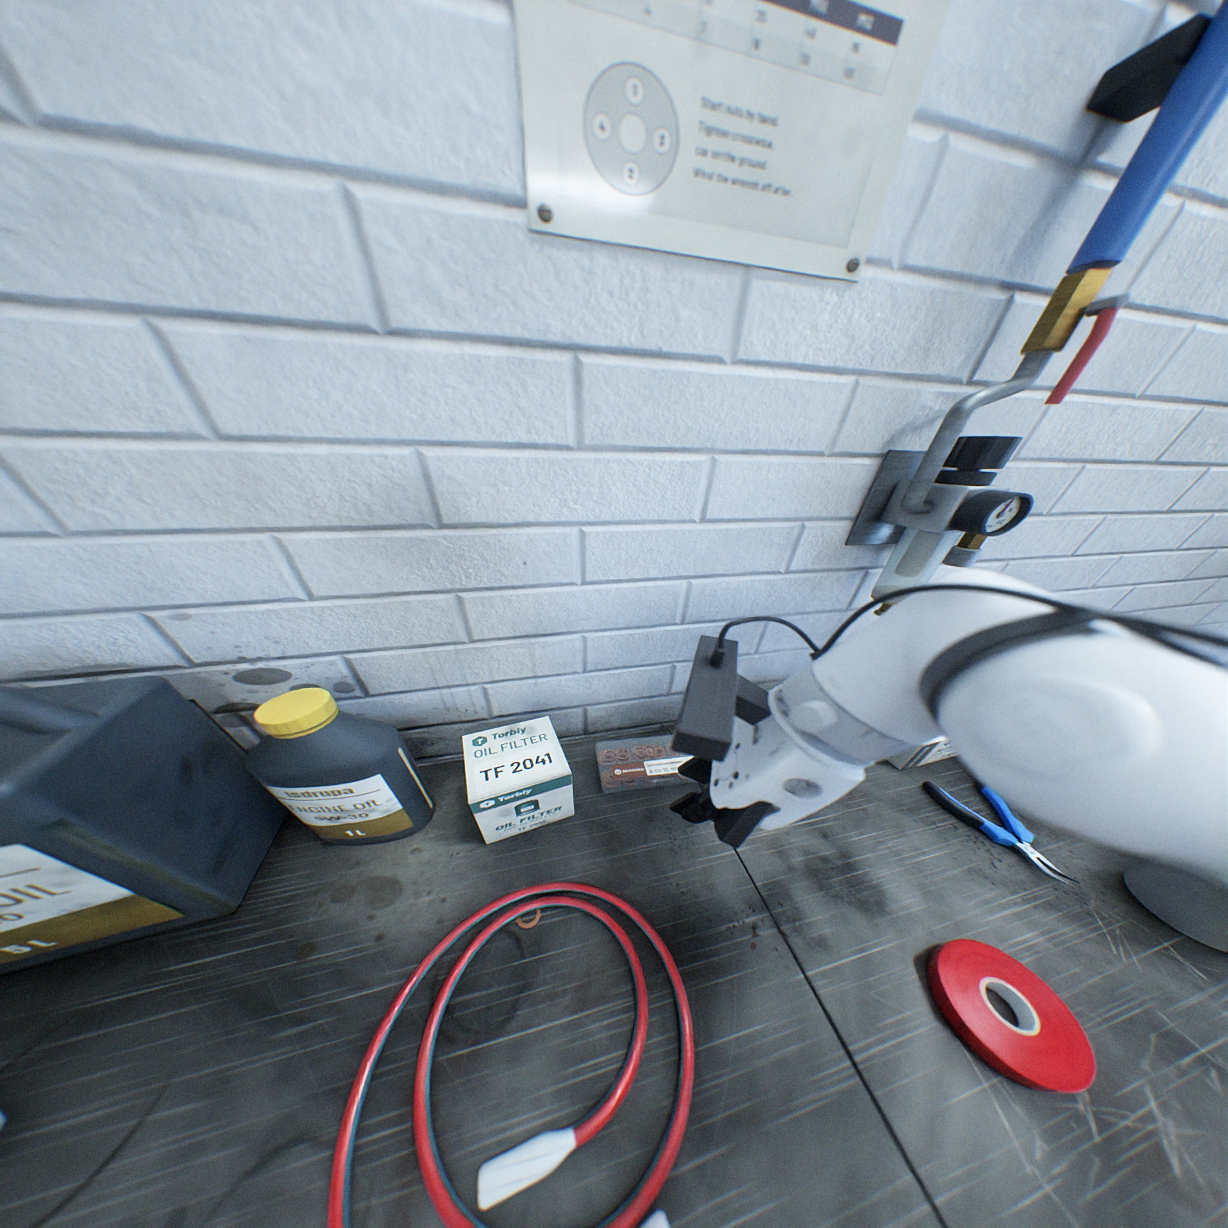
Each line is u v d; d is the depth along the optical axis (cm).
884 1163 20.5
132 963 27.5
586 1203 19.2
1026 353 27.3
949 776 45.5
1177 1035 25.4
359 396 23.1
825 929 30.5
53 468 22.0
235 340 20.4
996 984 26.8
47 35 14.3
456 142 18.1
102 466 22.4
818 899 32.6
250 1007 25.5
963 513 31.0
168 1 14.5
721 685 23.4
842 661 20.2
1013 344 30.5
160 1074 22.8
